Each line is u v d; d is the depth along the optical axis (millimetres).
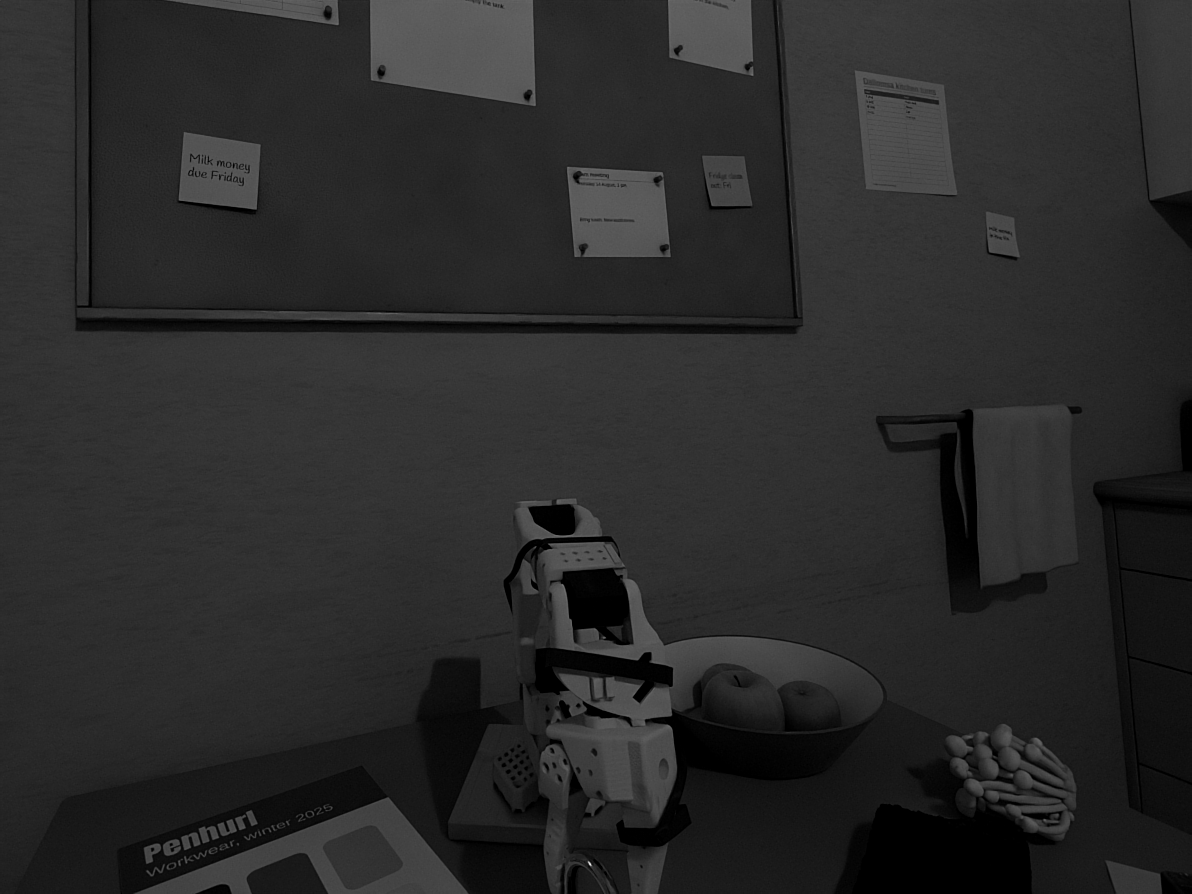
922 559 1063
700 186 940
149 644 667
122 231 673
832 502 1003
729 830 522
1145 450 1302
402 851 504
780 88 1005
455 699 775
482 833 519
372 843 515
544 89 860
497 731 666
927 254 1117
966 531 1035
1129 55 1379
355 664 737
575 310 854
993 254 1178
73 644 644
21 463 639
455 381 802
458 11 822
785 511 970
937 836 463
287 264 729
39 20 670
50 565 641
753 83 989
